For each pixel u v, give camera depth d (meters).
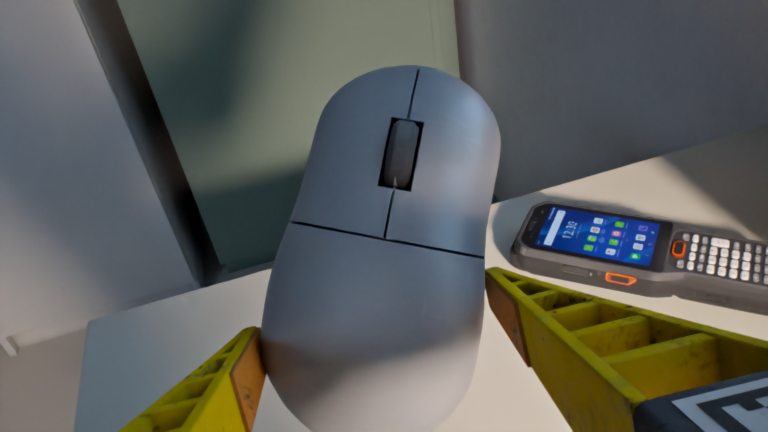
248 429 0.158
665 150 0.895
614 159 1.038
